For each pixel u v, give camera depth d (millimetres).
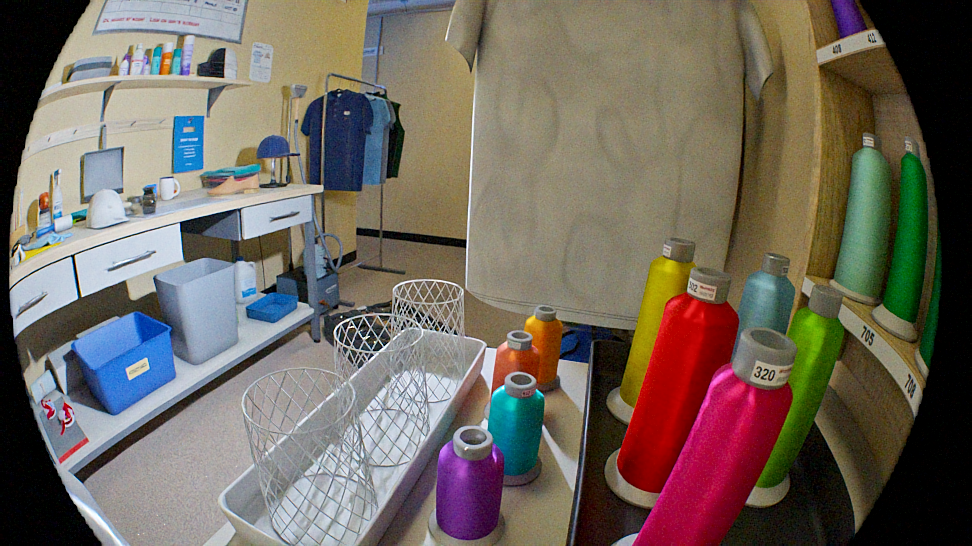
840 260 251
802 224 468
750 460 110
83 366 953
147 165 1609
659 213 623
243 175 1945
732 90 535
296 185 2048
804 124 446
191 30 1612
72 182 1113
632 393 305
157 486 965
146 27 1278
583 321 703
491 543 192
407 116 4498
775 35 495
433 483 241
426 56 4255
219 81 1744
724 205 588
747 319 269
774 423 106
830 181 273
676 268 274
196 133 1864
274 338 1885
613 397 328
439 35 4150
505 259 710
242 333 1806
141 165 1567
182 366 1423
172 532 799
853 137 250
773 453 190
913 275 140
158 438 1212
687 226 614
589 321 700
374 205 4891
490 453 188
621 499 222
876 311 185
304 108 2850
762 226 629
